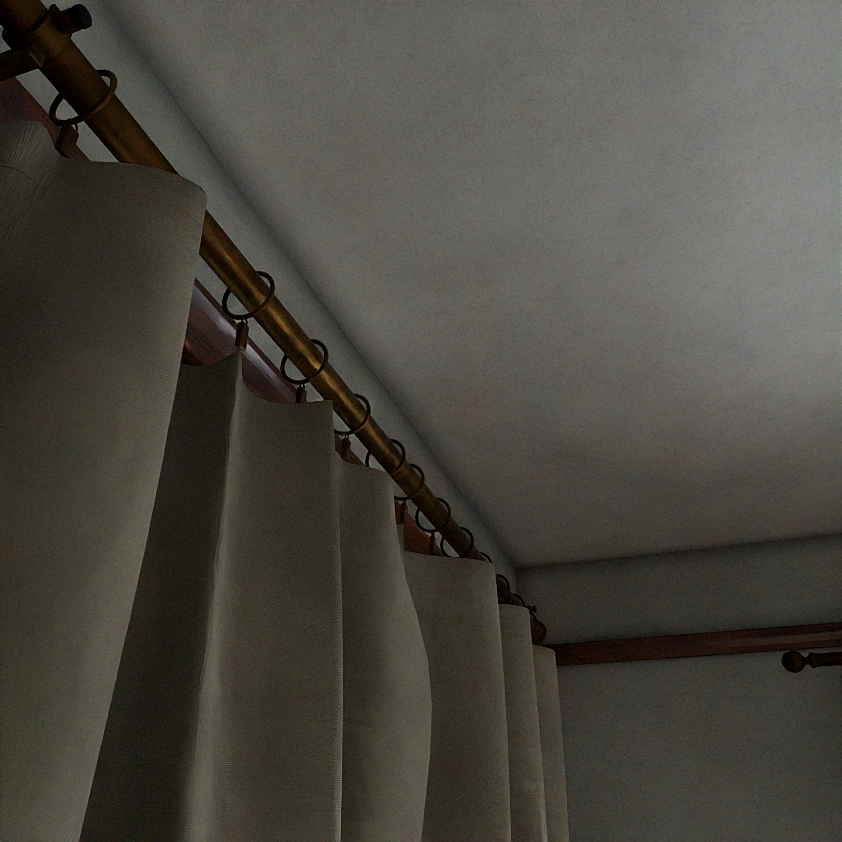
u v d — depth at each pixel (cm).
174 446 58.0
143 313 39.7
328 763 53.1
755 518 172.5
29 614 31.0
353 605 67.6
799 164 89.8
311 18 75.7
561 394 131.3
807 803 157.3
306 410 65.1
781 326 115.0
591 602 190.4
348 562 69.9
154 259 41.5
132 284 40.1
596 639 185.9
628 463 151.7
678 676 176.2
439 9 74.7
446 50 78.3
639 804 166.9
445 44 77.8
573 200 94.9
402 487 90.3
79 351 37.2
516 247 101.9
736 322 114.4
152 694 49.2
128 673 50.0
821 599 174.0
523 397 132.3
